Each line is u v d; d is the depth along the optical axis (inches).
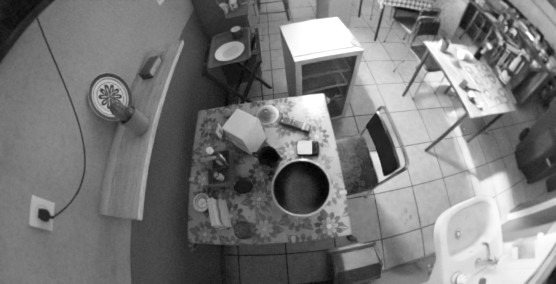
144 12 29.89
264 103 45.78
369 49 91.90
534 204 28.09
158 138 35.53
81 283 11.24
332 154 38.07
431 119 69.43
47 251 8.58
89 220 16.42
